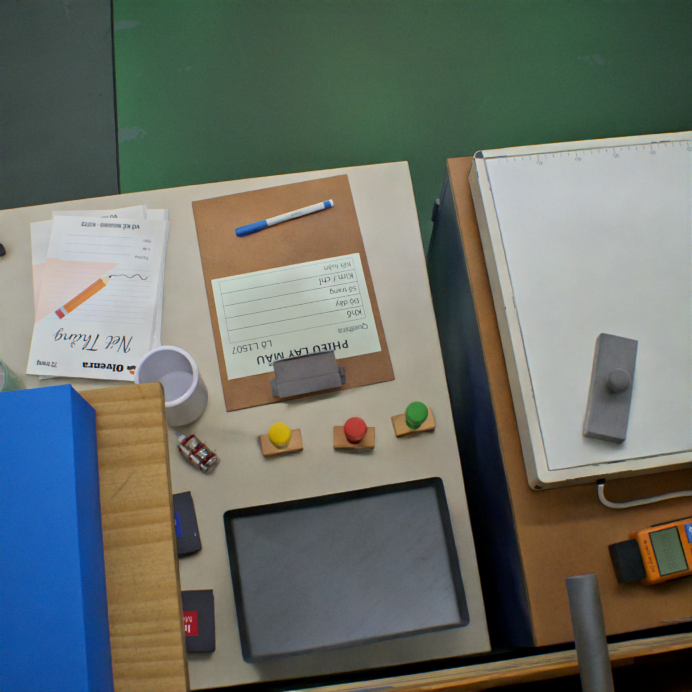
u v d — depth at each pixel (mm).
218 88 2249
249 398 1221
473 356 1182
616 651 315
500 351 1110
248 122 2218
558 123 2223
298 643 1125
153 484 716
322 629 1130
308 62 2274
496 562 1186
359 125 2216
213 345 1248
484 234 1119
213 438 1207
